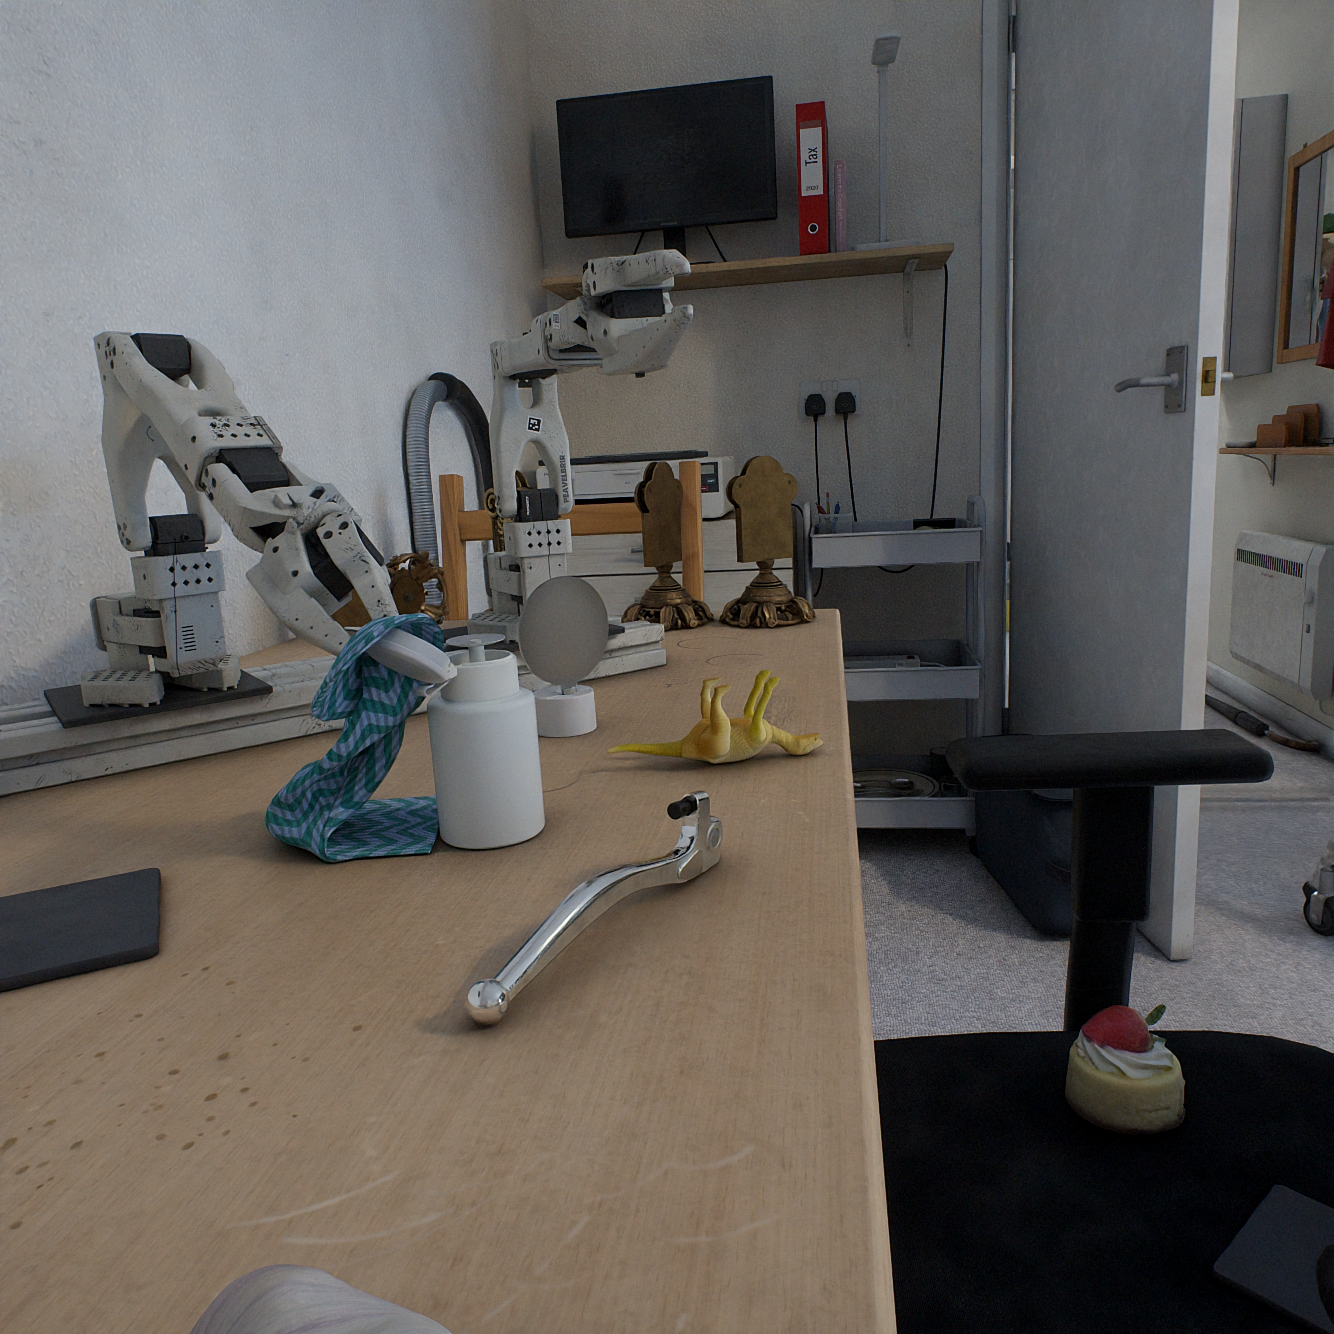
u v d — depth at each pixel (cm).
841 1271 24.7
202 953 43.3
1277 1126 70.2
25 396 88.9
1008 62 231.2
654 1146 29.6
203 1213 27.9
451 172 193.0
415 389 173.6
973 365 245.3
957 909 208.8
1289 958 182.5
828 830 53.3
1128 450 187.2
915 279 243.4
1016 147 232.4
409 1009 37.9
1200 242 159.5
